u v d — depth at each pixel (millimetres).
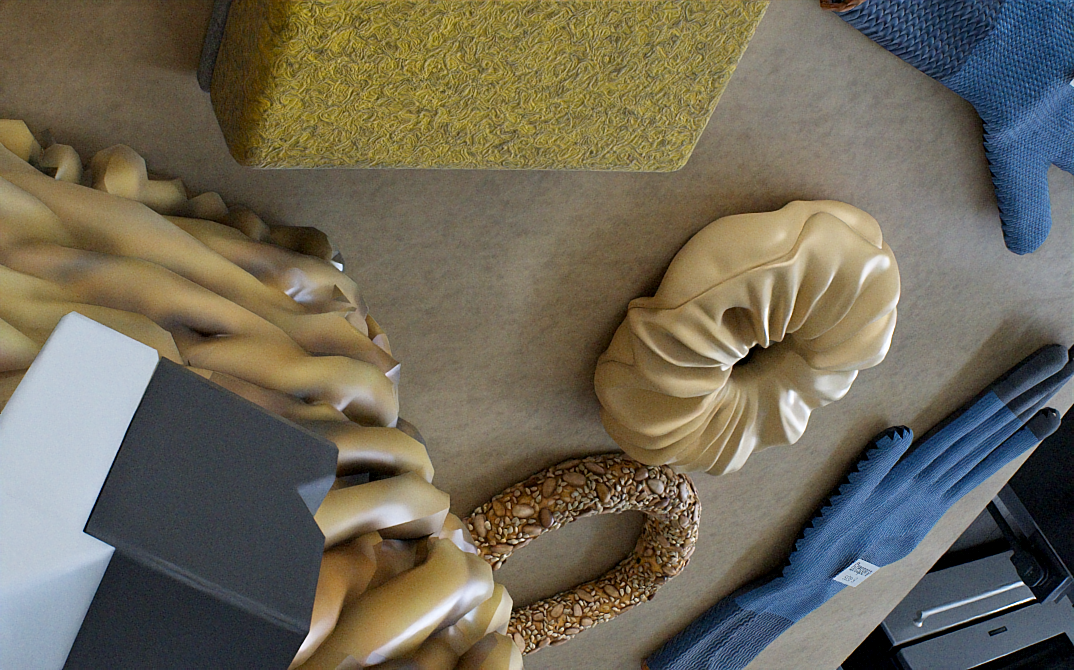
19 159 225
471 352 369
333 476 57
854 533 573
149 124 263
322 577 199
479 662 213
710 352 368
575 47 251
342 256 318
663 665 596
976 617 3243
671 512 456
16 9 228
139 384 54
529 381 392
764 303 363
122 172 246
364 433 242
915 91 365
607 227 353
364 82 236
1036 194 416
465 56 241
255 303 253
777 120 349
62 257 211
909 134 380
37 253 208
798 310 376
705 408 391
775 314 373
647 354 374
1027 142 391
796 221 366
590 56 255
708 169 352
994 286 477
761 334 372
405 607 209
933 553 677
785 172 368
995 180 406
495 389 387
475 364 374
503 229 336
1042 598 2694
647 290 382
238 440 55
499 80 250
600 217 349
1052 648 3270
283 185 292
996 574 3401
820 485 541
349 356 265
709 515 515
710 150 347
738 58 273
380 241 320
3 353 186
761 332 371
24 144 233
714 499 506
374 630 202
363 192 305
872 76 352
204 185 282
